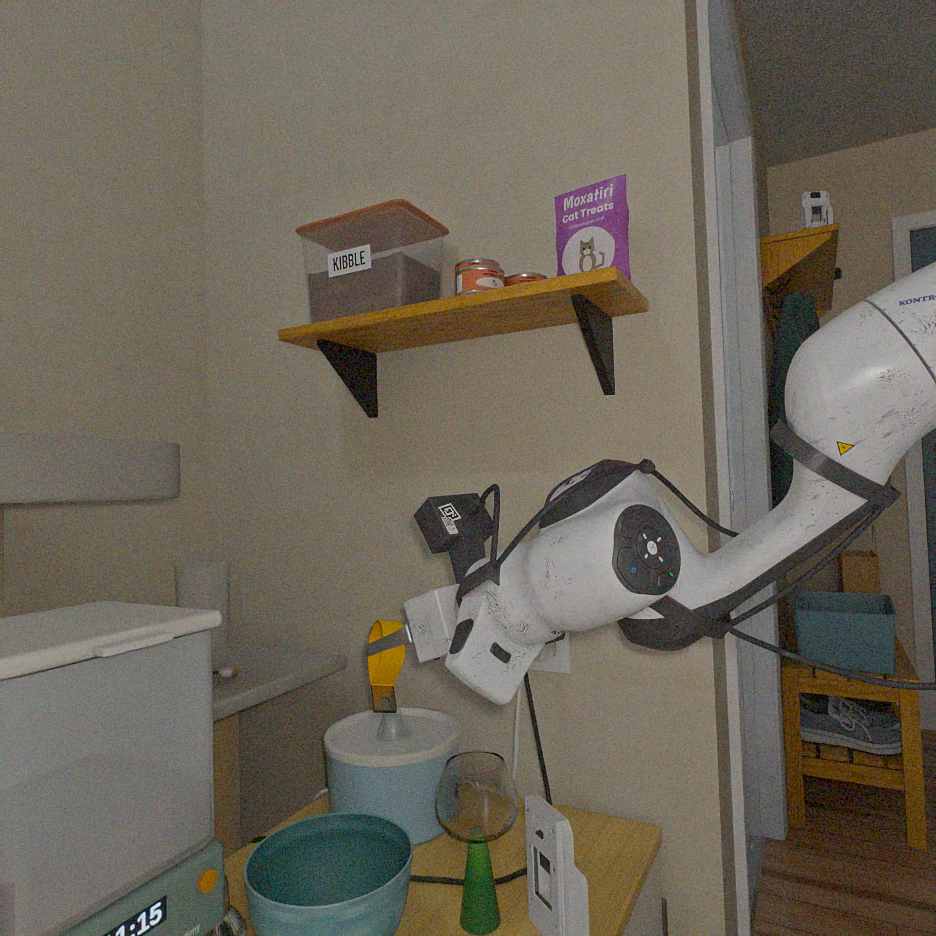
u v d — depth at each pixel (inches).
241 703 35.36
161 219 49.67
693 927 34.26
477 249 41.18
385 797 32.59
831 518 20.14
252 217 50.64
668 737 35.05
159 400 48.82
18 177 40.71
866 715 79.99
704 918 34.01
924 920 58.43
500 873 30.47
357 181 45.82
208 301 52.80
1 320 39.49
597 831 33.90
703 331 36.32
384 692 28.36
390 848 27.10
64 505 42.30
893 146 106.44
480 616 21.22
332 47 47.15
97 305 44.88
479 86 41.34
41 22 42.39
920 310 17.63
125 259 46.88
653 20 36.20
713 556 23.18
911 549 103.67
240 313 51.05
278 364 49.03
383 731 35.98
